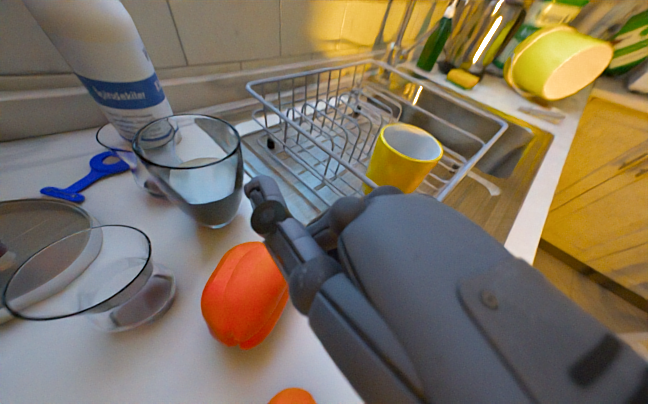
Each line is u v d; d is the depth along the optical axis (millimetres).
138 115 284
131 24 245
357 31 632
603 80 1184
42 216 246
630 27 1076
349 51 658
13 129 301
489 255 55
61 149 311
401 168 253
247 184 90
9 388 173
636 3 1228
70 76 318
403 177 262
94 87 255
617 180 1178
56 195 261
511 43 999
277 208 79
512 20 738
